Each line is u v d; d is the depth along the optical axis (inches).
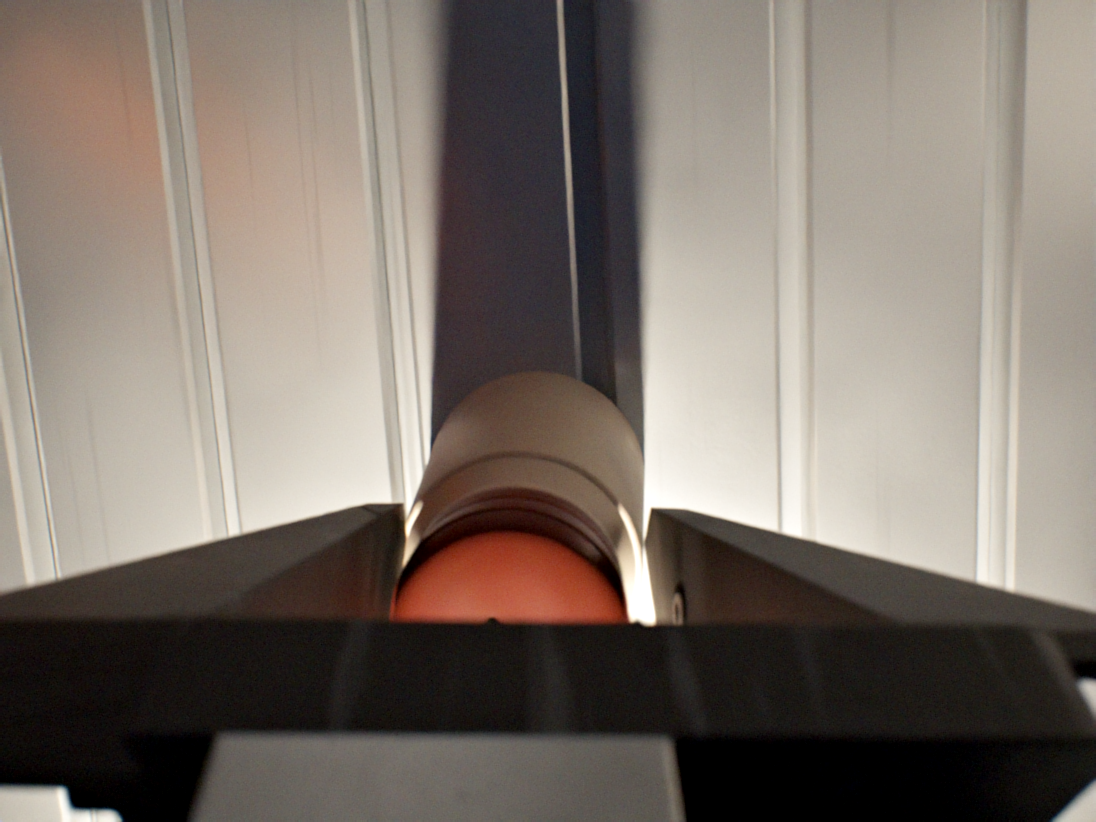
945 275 8.74
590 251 9.29
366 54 8.97
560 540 4.89
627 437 8.20
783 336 9.35
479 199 8.78
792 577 2.87
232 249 8.94
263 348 9.08
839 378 8.93
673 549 4.95
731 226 8.74
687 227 8.76
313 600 3.11
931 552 9.18
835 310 8.83
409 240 8.86
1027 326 8.79
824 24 8.42
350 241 8.88
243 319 9.04
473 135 8.69
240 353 9.10
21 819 10.00
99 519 9.42
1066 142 8.52
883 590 2.59
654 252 8.80
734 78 8.53
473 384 9.07
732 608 3.63
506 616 4.90
